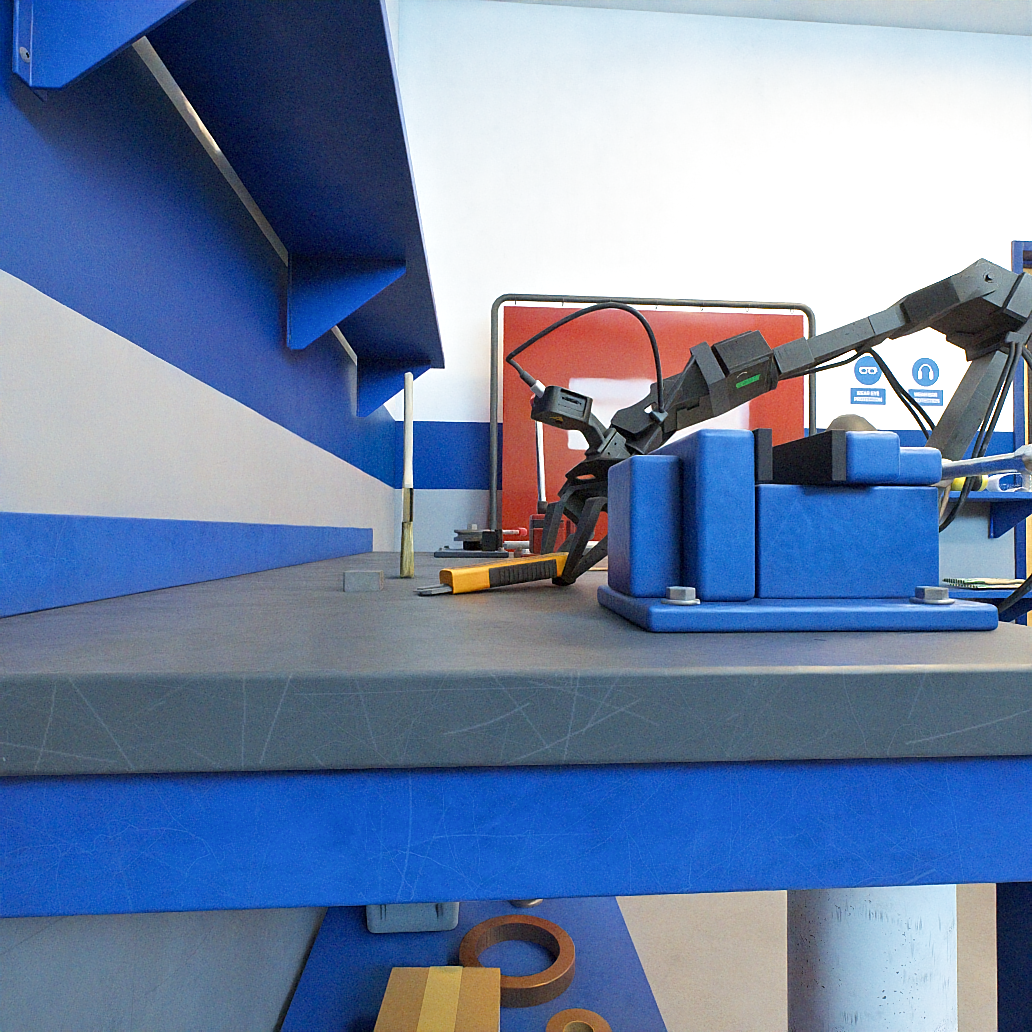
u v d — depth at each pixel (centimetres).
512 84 242.6
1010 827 27.1
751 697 24.2
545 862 25.7
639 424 63.1
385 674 23.3
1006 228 255.7
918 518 36.6
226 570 69.7
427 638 30.5
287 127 66.2
